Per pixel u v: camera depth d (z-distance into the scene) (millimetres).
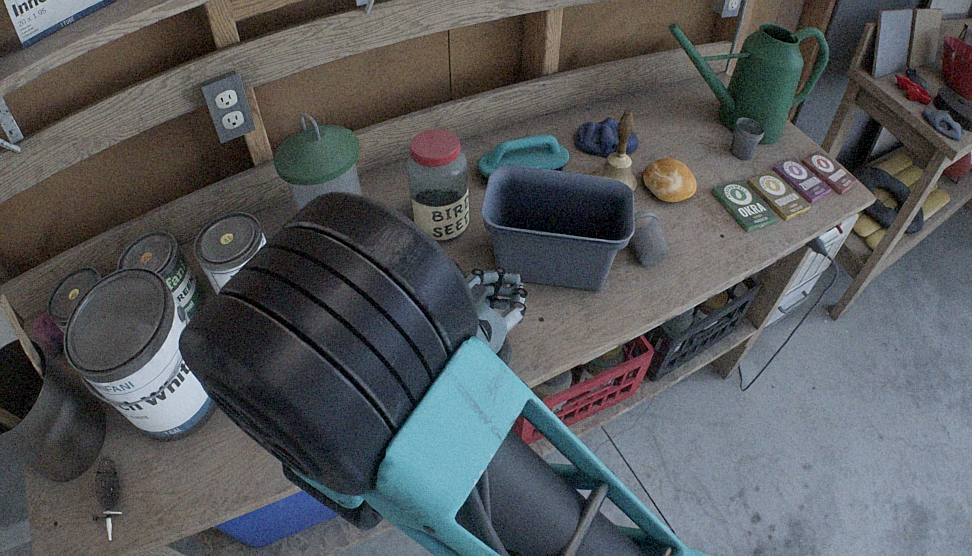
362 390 190
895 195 1827
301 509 1061
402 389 202
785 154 1097
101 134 698
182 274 774
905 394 1666
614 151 1059
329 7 856
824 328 1851
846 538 1376
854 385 1701
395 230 209
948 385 1676
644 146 1088
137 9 462
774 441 1592
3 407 611
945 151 1182
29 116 682
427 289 209
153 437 695
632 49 1262
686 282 876
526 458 251
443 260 216
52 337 741
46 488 636
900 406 1638
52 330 742
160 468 675
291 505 1024
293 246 202
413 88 1074
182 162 926
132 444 694
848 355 1777
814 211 989
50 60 428
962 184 1980
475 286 557
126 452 685
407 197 990
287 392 172
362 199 216
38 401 552
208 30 773
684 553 285
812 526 1413
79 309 606
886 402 1652
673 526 1448
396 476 200
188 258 909
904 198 1799
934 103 1296
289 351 177
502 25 1053
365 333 191
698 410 1669
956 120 1232
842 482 1489
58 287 719
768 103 1030
